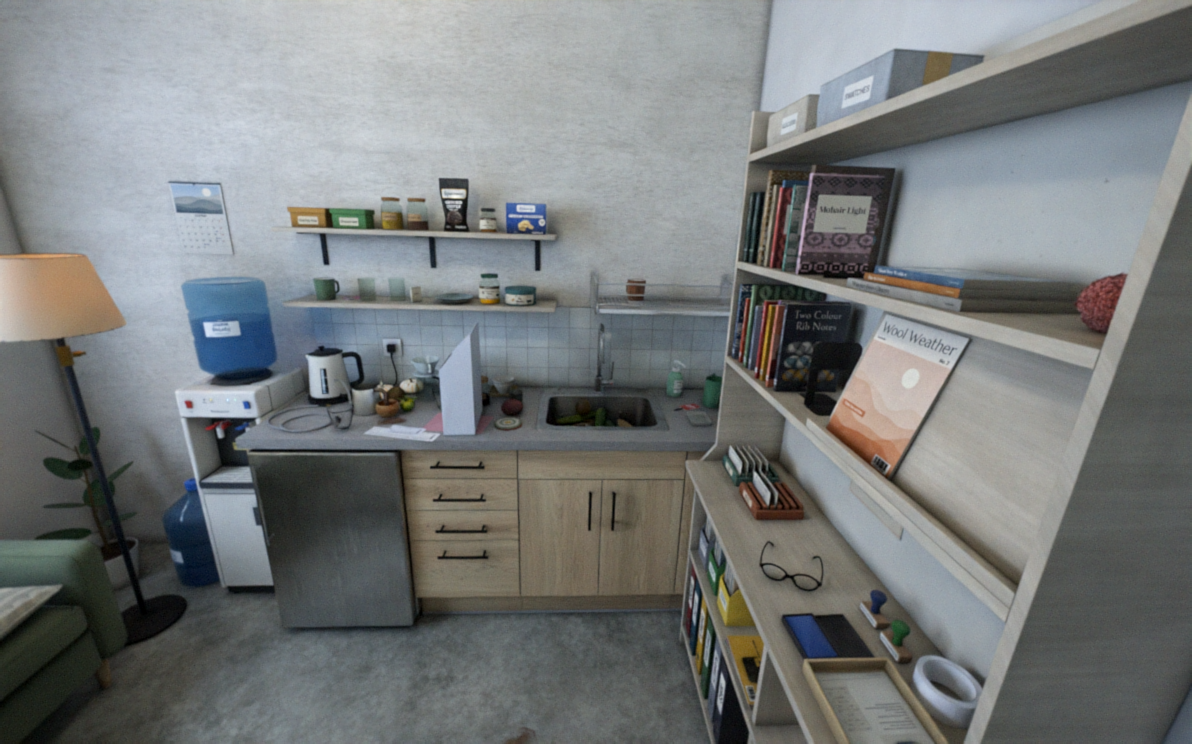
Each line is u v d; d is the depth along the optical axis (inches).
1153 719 23.06
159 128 74.56
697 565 67.75
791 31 66.73
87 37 70.66
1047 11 30.14
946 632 36.83
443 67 74.05
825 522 53.43
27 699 54.83
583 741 61.41
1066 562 19.97
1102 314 20.61
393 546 71.43
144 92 73.06
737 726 56.46
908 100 28.71
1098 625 21.10
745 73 76.36
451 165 78.18
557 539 74.35
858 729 30.97
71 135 74.25
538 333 86.71
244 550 79.71
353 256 81.59
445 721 63.30
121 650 71.93
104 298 64.10
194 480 83.93
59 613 58.56
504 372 88.56
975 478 26.63
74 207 77.24
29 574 59.16
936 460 29.38
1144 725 23.15
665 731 62.95
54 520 84.36
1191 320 17.03
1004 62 22.25
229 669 69.50
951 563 24.87
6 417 76.98
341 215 73.78
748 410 64.84
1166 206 16.04
